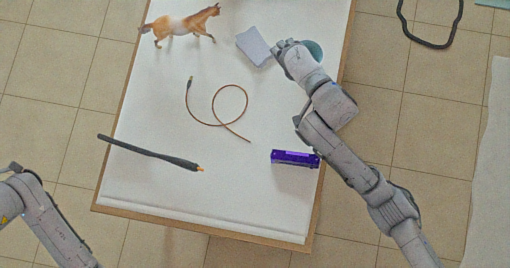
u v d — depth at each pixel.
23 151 2.637
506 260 2.473
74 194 2.586
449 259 2.483
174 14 1.899
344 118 1.502
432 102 2.648
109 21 2.778
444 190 2.553
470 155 2.586
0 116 2.679
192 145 1.794
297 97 1.823
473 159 2.582
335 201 2.552
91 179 2.600
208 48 1.868
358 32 2.736
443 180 2.563
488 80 2.666
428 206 2.538
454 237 2.504
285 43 1.595
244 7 1.899
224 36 1.877
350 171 1.602
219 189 1.760
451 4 2.758
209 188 1.762
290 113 1.811
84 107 2.680
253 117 1.811
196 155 1.787
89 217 2.561
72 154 2.629
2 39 2.768
